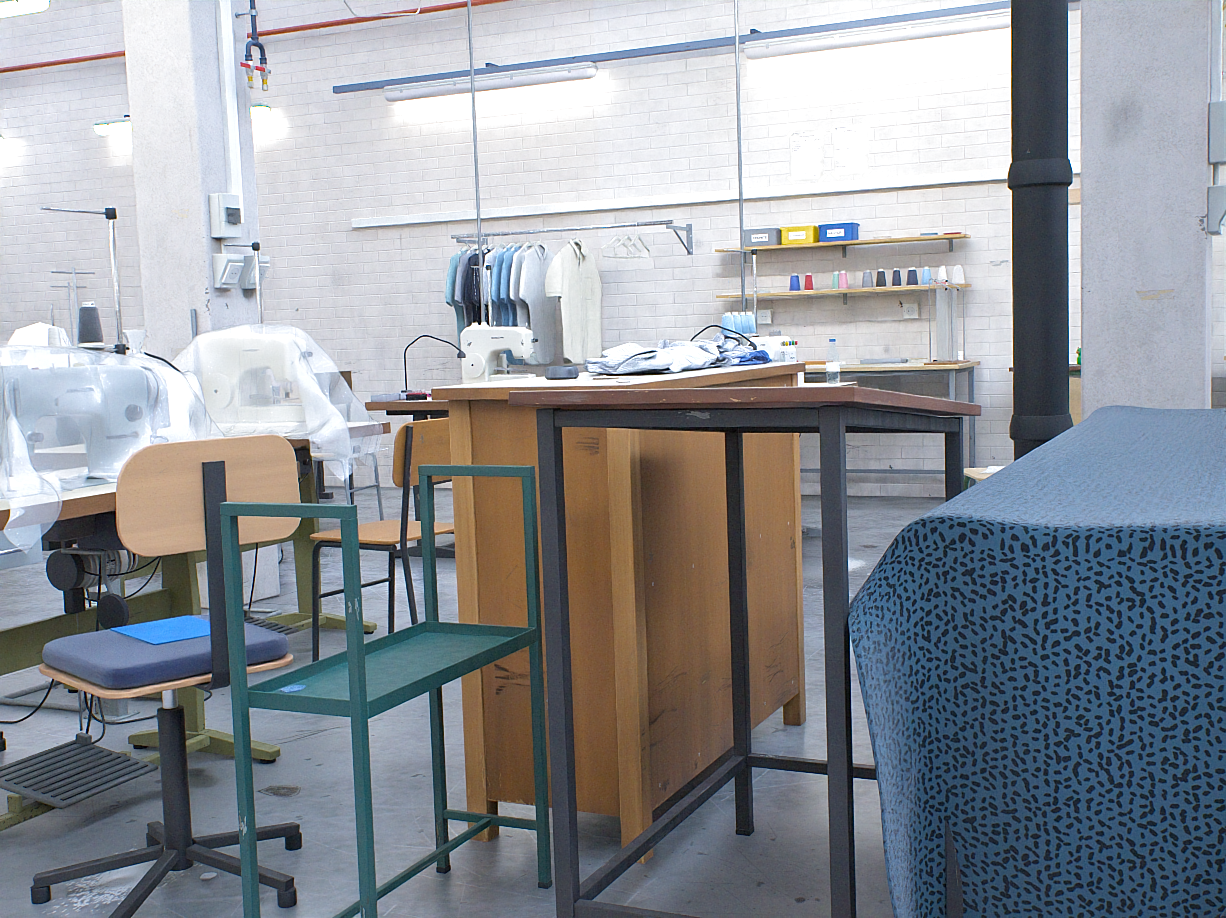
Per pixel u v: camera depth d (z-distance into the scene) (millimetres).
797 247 8575
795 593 3788
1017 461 2742
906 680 2092
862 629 2030
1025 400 5036
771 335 6623
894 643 2072
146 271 5750
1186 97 4083
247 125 5839
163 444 2548
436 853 2639
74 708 4241
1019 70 4945
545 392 2166
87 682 2668
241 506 2269
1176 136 4104
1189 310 4133
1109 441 3138
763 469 3548
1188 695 1928
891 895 2018
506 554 2959
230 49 5703
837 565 2030
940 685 2093
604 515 2855
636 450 2840
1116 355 4228
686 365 3291
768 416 2054
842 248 8590
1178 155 4106
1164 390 4183
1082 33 4184
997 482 2394
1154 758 1955
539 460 2216
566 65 9037
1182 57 4078
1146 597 1936
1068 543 1969
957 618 2062
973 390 8244
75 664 2684
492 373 7401
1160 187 4134
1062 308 4989
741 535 2969
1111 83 4162
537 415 2210
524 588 2949
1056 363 4995
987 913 2096
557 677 2241
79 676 2681
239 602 2303
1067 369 5032
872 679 2020
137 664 2609
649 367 3196
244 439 2648
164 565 3745
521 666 2971
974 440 8281
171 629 2891
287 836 3041
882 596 2072
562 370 3121
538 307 9024
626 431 2810
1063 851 2018
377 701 2252
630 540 2829
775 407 2257
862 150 8486
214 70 5659
